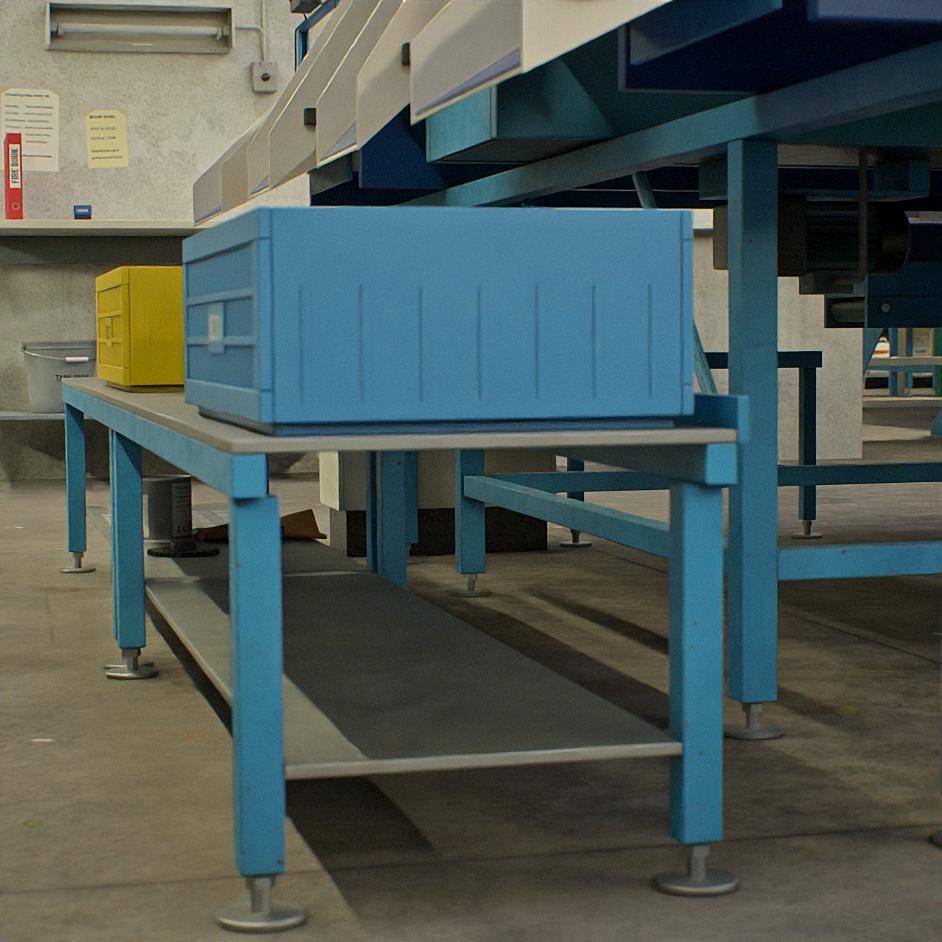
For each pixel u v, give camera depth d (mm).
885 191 3444
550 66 3015
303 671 2277
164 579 3180
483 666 2301
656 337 1843
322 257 1764
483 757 1819
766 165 2544
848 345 8221
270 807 1774
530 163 3477
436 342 1794
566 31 1883
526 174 3487
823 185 4243
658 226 1837
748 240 2544
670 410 1851
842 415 8234
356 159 4269
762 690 2589
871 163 3546
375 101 2646
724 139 2589
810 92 2325
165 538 3719
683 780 1868
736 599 2591
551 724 1955
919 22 1912
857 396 8245
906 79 2090
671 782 1898
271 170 3388
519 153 3304
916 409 13314
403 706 2057
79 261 7393
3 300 7394
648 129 2871
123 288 3192
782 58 2471
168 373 3218
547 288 1815
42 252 7358
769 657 2588
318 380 1770
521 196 3573
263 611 1761
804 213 3379
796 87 2364
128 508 3074
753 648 2582
